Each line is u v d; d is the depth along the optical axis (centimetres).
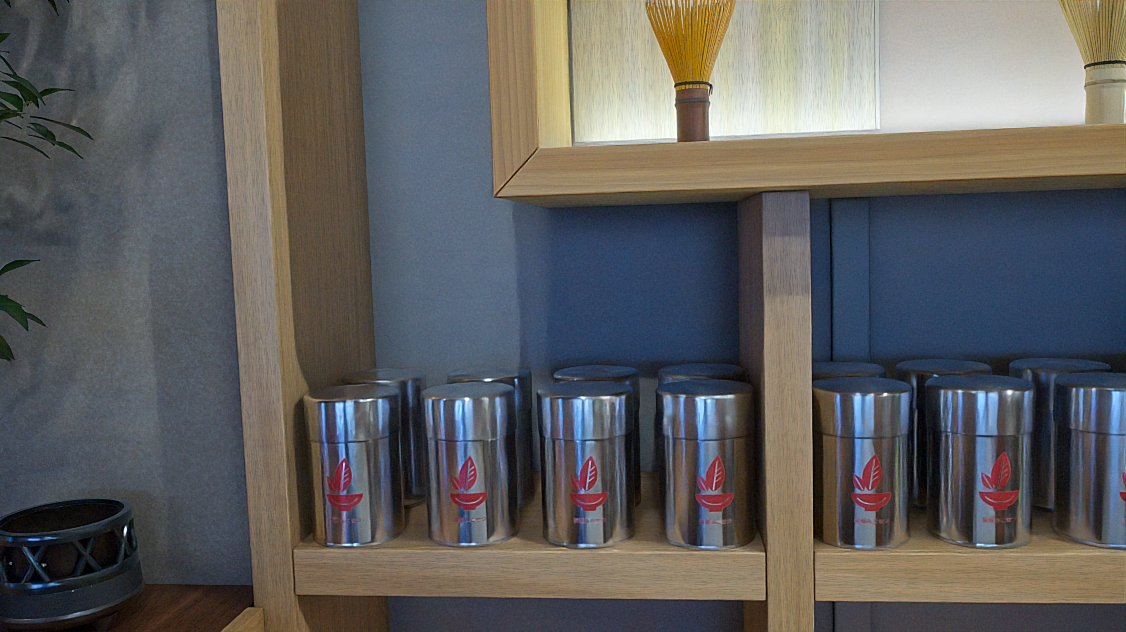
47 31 65.5
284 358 62.5
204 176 65.2
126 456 67.7
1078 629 77.8
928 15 69.4
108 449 67.8
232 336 66.0
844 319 76.5
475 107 79.1
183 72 64.7
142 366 67.0
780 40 70.1
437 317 81.1
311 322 67.4
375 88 79.9
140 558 68.3
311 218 67.9
